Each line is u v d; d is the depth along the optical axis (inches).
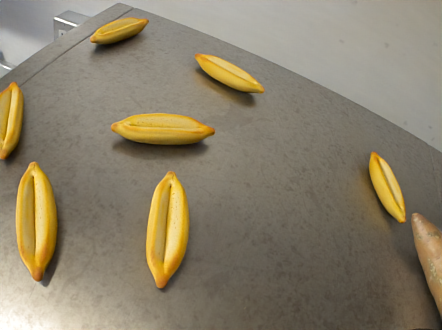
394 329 8.38
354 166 12.78
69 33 13.39
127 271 7.66
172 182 9.05
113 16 15.28
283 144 12.35
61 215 8.05
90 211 8.40
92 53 12.82
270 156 11.72
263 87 13.50
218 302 7.79
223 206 9.76
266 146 12.01
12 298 6.24
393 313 8.76
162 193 8.67
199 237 8.86
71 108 10.54
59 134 9.70
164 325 7.05
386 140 14.85
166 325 7.06
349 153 13.23
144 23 14.41
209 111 12.38
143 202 9.07
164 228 8.14
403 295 9.29
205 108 12.43
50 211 7.32
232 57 15.50
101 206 8.59
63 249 7.49
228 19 19.51
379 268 9.79
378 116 16.12
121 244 8.07
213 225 9.23
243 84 13.23
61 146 9.44
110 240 8.05
